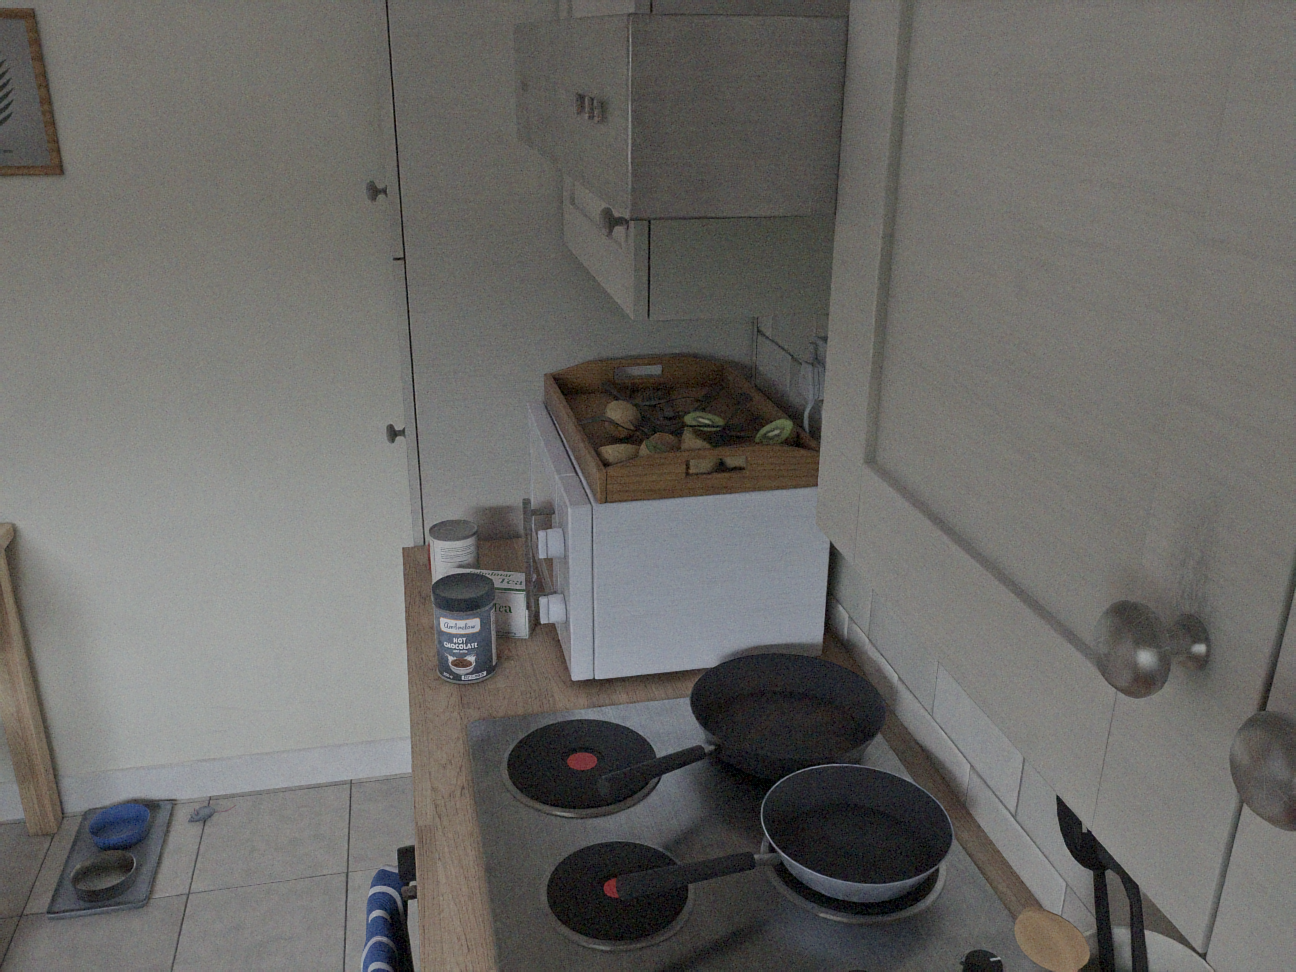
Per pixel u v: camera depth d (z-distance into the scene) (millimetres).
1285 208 348
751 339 1982
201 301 2388
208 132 2275
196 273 2366
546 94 972
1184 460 401
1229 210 371
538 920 1131
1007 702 537
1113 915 1043
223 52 2230
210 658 2681
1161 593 419
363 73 2297
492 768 1366
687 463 1475
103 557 2540
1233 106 366
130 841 2600
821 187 694
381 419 2561
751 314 1361
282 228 2370
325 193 2363
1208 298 384
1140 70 422
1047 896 1155
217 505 2552
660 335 1944
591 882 1171
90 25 2165
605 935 1102
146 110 2237
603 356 1936
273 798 2789
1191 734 408
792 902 1158
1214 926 404
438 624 1537
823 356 1566
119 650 2626
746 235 1324
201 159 2290
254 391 2479
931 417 611
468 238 1818
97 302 2346
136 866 2550
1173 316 414
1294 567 356
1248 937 387
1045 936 819
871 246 652
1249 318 366
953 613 585
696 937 1112
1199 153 394
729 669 1494
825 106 677
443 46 1708
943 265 585
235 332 2426
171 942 2344
